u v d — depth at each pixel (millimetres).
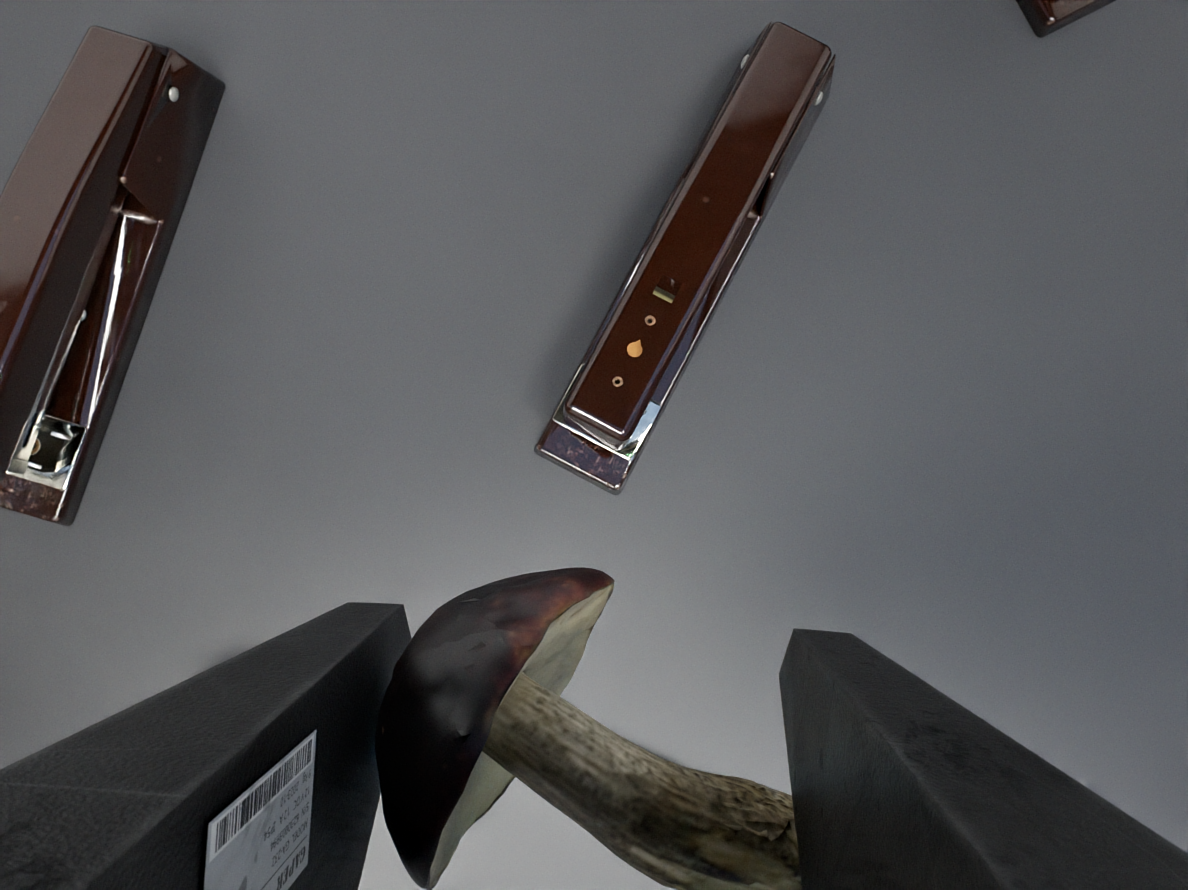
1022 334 363
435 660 81
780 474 357
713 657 351
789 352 362
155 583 352
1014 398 361
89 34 326
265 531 354
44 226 307
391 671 96
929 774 59
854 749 72
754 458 358
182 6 373
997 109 372
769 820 90
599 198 367
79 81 321
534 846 344
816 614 352
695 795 89
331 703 75
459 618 84
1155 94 373
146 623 350
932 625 352
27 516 354
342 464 356
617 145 369
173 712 63
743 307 363
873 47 374
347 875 83
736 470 357
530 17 374
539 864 343
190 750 56
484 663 78
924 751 63
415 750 78
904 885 59
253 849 59
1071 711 350
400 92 370
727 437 358
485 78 371
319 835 74
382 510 355
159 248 357
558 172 368
